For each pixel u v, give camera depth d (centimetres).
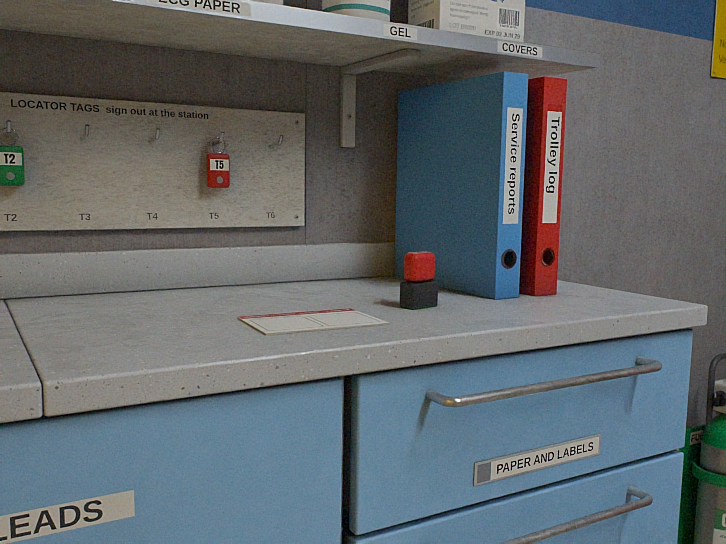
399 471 76.2
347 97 116.4
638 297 104.7
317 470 71.0
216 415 64.9
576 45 142.4
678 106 160.2
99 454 59.9
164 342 70.5
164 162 102.7
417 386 76.0
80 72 97.0
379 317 85.6
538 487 88.8
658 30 154.0
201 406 64.0
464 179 104.8
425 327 80.0
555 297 103.4
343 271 119.1
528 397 84.6
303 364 67.6
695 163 165.6
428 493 78.5
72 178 96.7
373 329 78.5
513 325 82.0
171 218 104.2
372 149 121.5
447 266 109.5
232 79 107.8
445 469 79.4
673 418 99.3
